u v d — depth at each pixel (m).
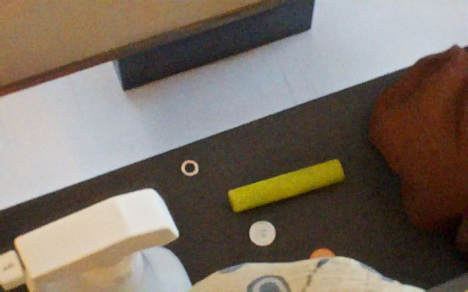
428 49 1.697
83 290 0.754
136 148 1.646
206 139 0.982
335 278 0.603
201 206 0.963
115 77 1.679
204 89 1.675
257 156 0.977
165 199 0.965
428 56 0.955
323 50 1.695
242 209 0.952
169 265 0.837
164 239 0.710
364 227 0.959
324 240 0.955
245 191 0.950
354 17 1.712
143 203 0.693
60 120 1.658
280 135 0.983
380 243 0.955
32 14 1.046
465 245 0.921
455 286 0.883
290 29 1.680
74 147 1.646
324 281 0.603
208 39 1.618
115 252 0.692
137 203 0.692
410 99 0.908
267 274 0.624
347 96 0.995
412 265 0.949
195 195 0.966
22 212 0.960
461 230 0.917
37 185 1.628
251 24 1.623
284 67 1.686
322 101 0.993
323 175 0.955
